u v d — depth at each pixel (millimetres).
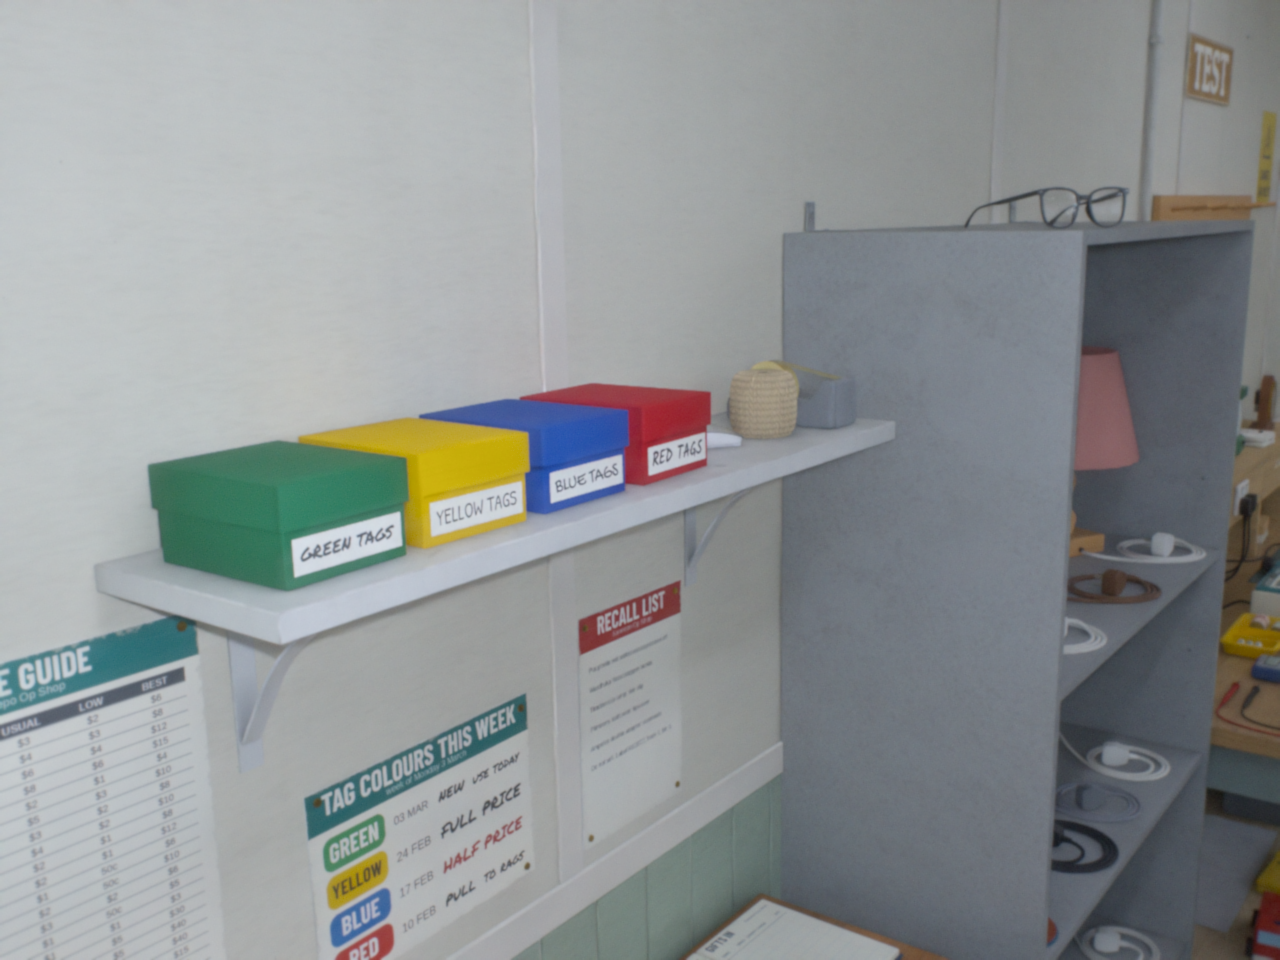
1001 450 1553
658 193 1452
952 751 1671
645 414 1164
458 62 1182
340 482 888
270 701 1057
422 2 1139
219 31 979
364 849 1201
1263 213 3969
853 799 1779
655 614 1543
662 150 1449
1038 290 1489
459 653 1277
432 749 1259
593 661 1454
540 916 1424
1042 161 2403
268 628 827
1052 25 2362
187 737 1029
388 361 1156
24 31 861
